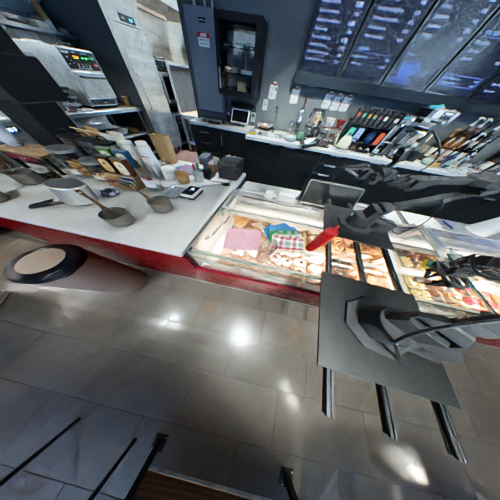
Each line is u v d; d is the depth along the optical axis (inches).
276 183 87.61
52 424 28.90
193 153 132.56
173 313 44.34
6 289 43.63
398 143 63.48
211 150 86.42
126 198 29.70
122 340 38.73
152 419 30.67
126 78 74.28
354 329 16.16
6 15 51.06
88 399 31.48
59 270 25.79
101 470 26.27
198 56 60.33
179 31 115.78
